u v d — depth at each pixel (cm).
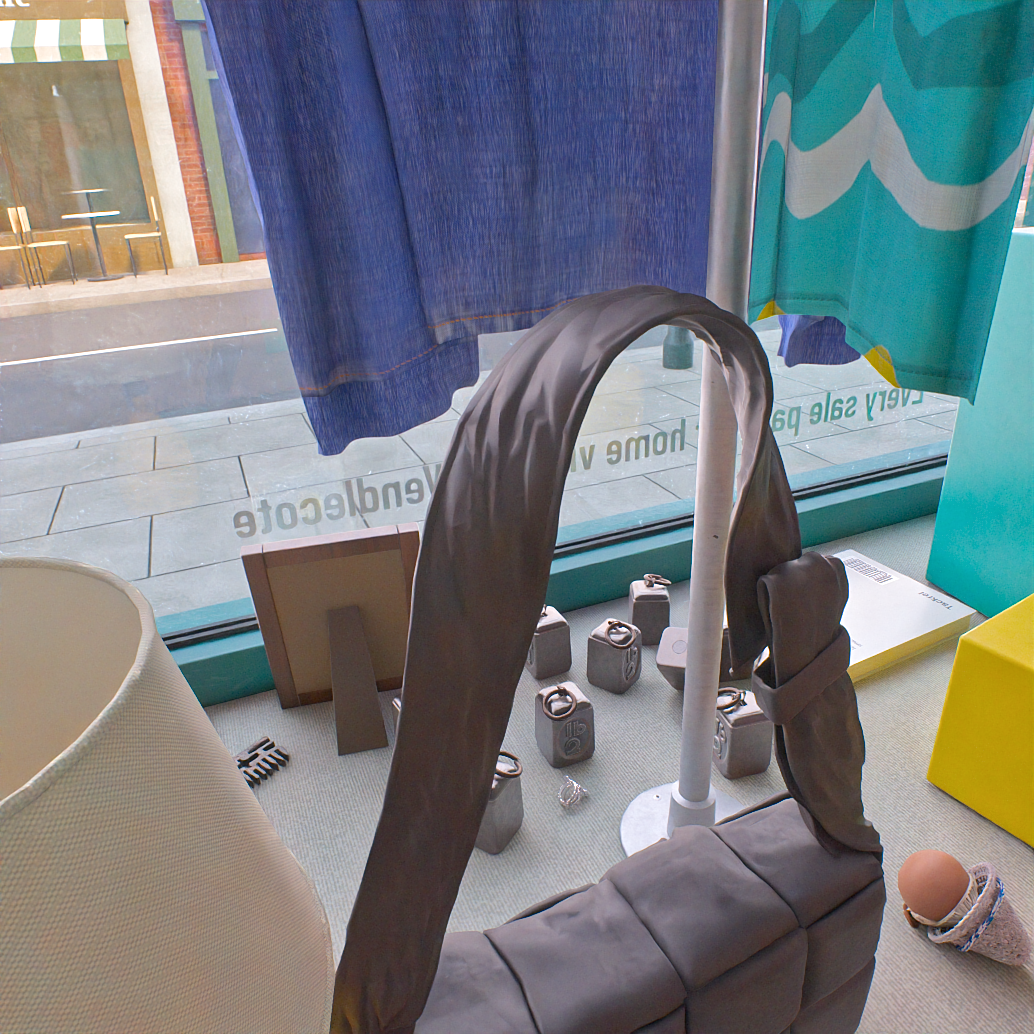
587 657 83.6
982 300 31.4
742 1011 38.0
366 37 44.1
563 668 86.5
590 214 52.0
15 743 32.9
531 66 46.7
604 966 37.3
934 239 31.4
